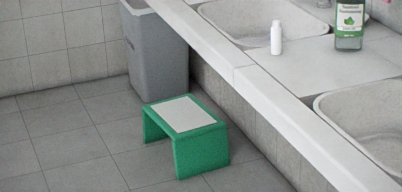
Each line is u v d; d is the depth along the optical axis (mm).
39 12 3638
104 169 3072
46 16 3659
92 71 3868
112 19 3791
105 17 3773
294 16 2263
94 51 3827
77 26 3738
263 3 2372
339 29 1887
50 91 3783
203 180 2962
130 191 2914
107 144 3261
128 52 3681
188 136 2925
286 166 2916
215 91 3547
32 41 3685
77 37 3762
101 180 2997
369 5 2125
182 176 2971
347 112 1737
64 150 3231
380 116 1773
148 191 2908
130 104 3606
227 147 3031
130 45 3600
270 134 3006
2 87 3726
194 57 3752
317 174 2666
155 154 3163
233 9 2354
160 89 3593
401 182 1379
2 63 3675
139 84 3613
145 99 3600
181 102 3176
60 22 3697
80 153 3201
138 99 3652
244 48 1992
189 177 2986
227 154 3041
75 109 3585
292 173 2875
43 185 2984
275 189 2880
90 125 3429
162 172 3030
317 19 2136
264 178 2954
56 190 2946
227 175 2987
